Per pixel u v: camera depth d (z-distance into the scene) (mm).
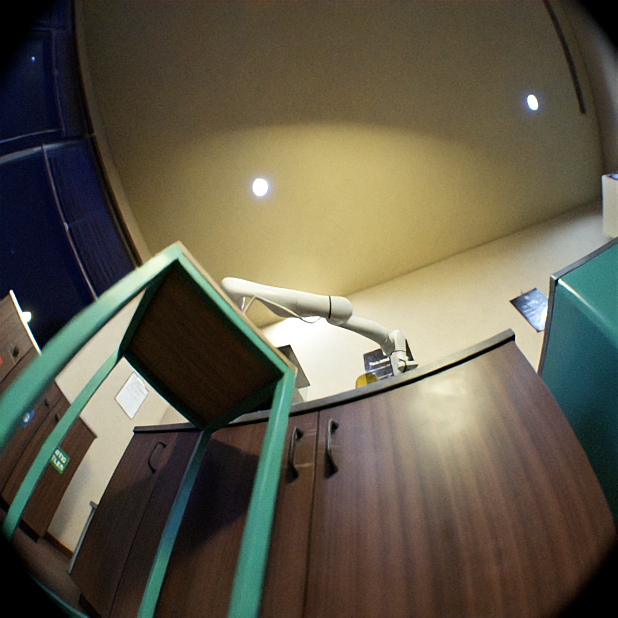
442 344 1345
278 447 394
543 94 1242
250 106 1681
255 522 273
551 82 1144
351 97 1614
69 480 654
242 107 1685
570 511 162
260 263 2249
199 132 1773
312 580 294
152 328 550
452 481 353
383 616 202
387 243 2088
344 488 441
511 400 407
